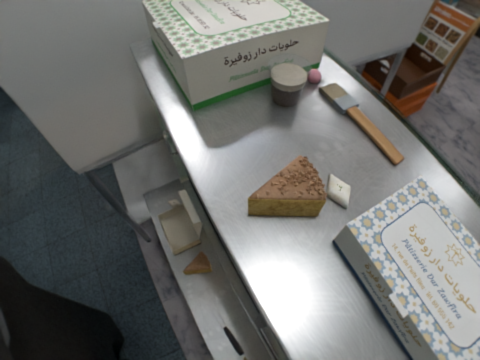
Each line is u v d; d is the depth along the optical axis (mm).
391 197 310
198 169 406
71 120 759
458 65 2738
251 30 415
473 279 252
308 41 461
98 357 922
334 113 465
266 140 433
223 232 355
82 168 936
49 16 516
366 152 420
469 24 1746
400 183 389
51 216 1772
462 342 221
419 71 2070
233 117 460
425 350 231
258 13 450
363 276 301
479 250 269
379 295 281
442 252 271
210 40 400
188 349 1353
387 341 276
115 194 1866
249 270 328
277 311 302
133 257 1630
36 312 759
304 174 338
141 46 593
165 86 508
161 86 509
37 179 1944
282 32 419
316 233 352
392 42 1281
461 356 215
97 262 1606
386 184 388
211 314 870
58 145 796
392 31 1204
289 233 353
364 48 1212
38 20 510
